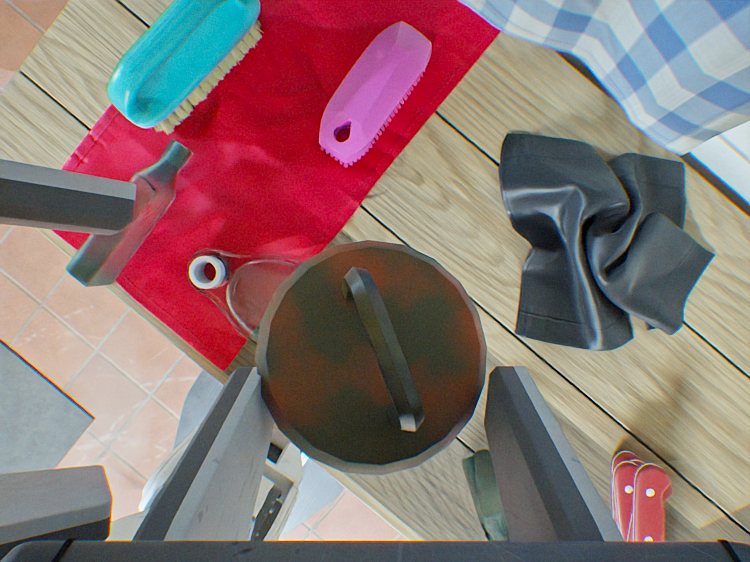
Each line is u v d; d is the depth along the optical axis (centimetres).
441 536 46.1
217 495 8.6
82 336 135.3
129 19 44.2
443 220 44.2
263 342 11.7
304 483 117.8
